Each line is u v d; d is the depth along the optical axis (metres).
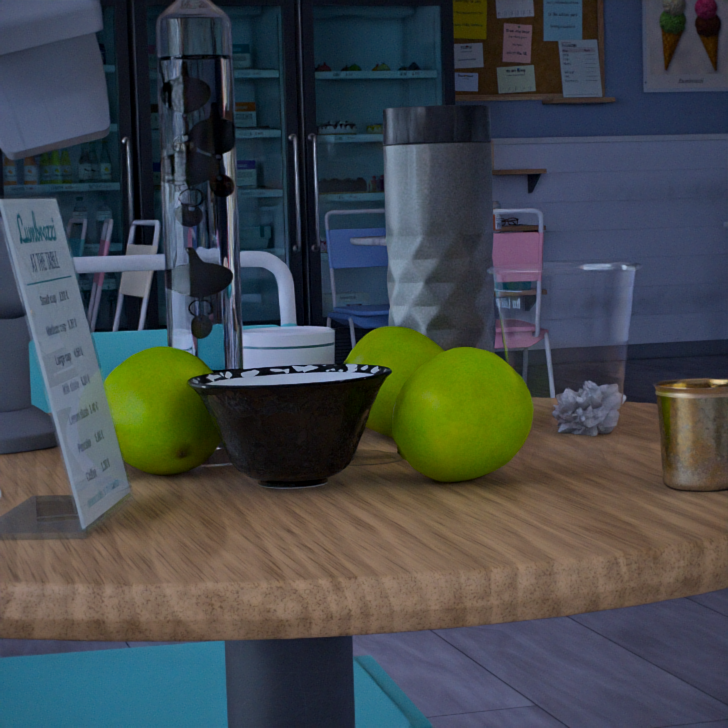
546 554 0.745
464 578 0.719
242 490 0.932
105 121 1.075
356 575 0.715
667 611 3.927
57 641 3.821
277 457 0.915
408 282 1.190
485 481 0.938
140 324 5.439
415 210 1.180
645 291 9.713
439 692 3.343
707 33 9.696
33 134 1.065
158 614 0.710
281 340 1.155
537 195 9.509
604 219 9.620
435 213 1.177
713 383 0.917
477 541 0.777
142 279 5.498
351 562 0.741
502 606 0.725
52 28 0.998
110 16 8.377
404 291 1.191
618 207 9.636
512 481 0.935
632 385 8.446
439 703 3.271
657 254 9.716
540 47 9.447
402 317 1.194
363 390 0.918
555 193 9.535
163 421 0.963
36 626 0.721
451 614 0.720
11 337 1.117
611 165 9.607
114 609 0.712
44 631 0.722
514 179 9.469
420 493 0.906
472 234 1.186
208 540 0.798
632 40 9.593
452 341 1.184
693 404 0.879
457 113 1.174
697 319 9.806
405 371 1.084
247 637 0.715
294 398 0.900
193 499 0.909
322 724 1.018
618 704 3.230
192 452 0.974
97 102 1.077
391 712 1.535
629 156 9.631
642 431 1.112
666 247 9.726
